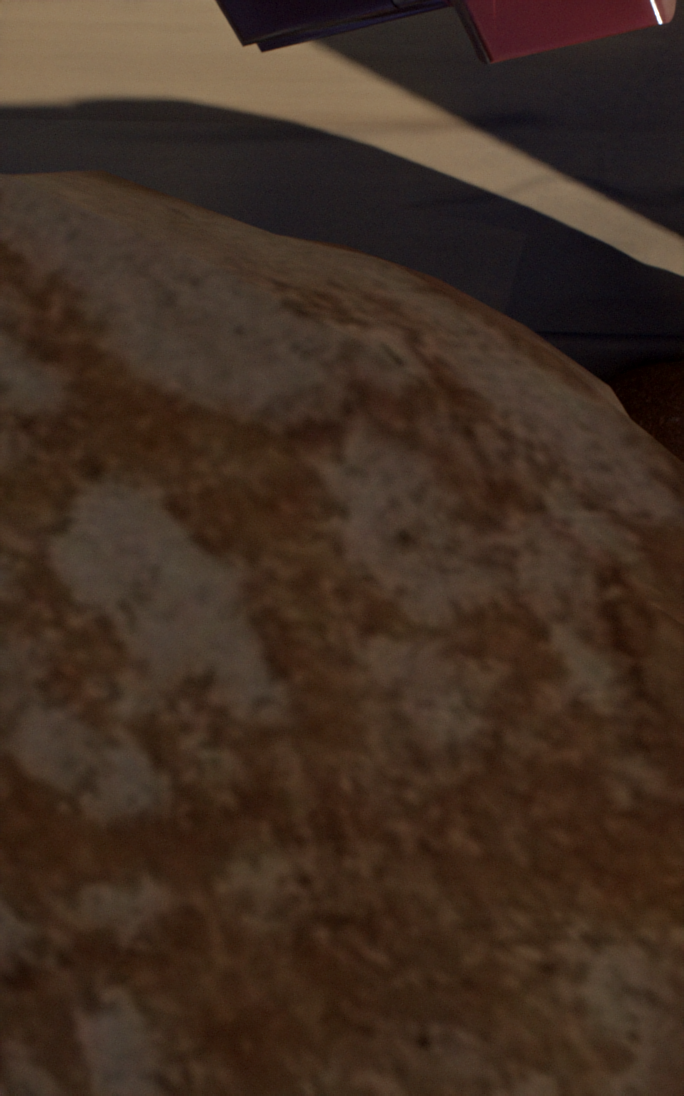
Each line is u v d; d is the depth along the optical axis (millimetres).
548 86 325
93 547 86
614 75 322
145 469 87
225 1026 80
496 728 84
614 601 85
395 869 81
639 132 332
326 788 83
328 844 82
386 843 82
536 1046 79
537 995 80
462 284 370
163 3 319
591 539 87
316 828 82
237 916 81
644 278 362
